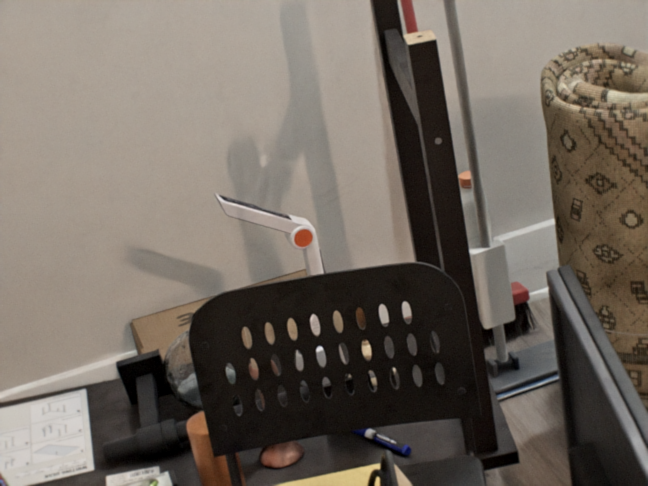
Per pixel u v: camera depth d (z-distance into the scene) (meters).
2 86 3.202
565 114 2.729
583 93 2.786
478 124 3.563
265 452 2.789
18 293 3.375
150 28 3.255
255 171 3.441
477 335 2.618
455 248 2.549
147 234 3.417
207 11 3.279
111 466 2.864
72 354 3.464
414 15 3.338
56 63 3.220
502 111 3.570
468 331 2.397
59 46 3.209
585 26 3.556
